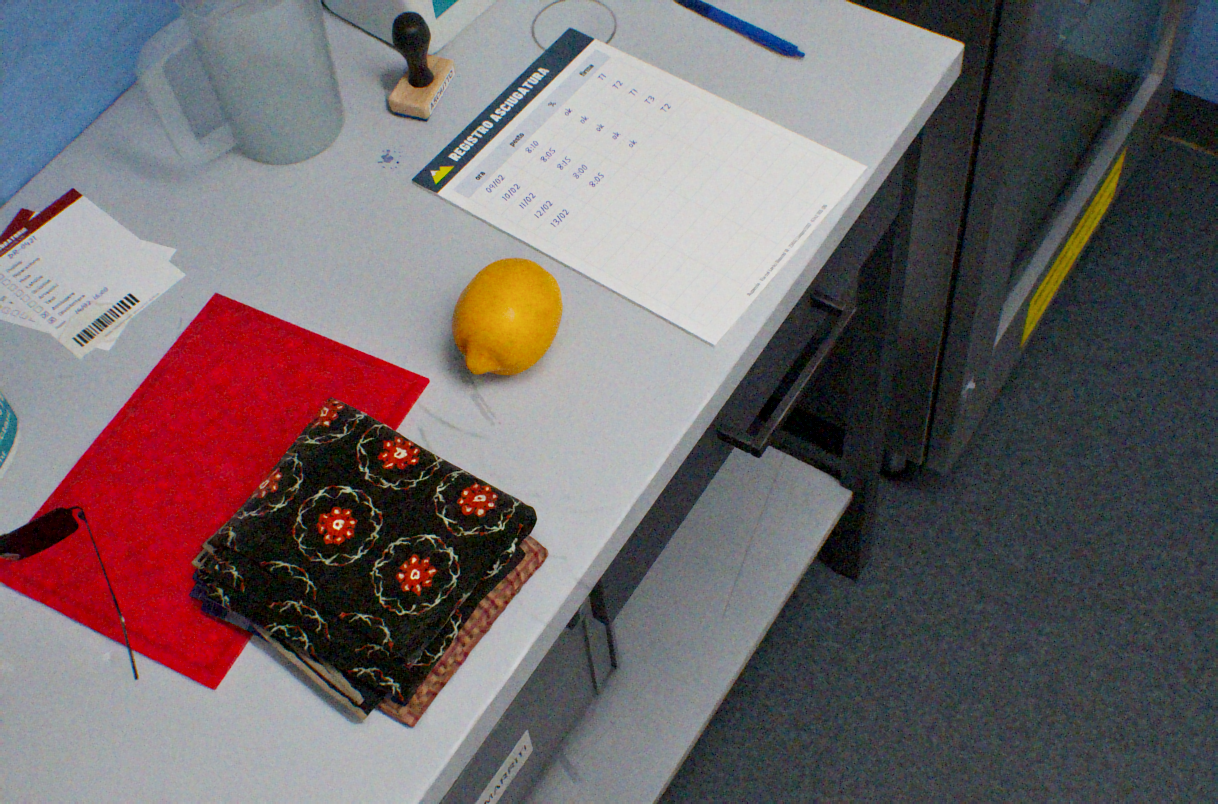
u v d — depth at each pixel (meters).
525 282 1.139
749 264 1.215
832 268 1.335
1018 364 2.218
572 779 1.708
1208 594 1.999
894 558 2.062
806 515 1.868
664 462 1.129
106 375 1.208
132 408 1.184
